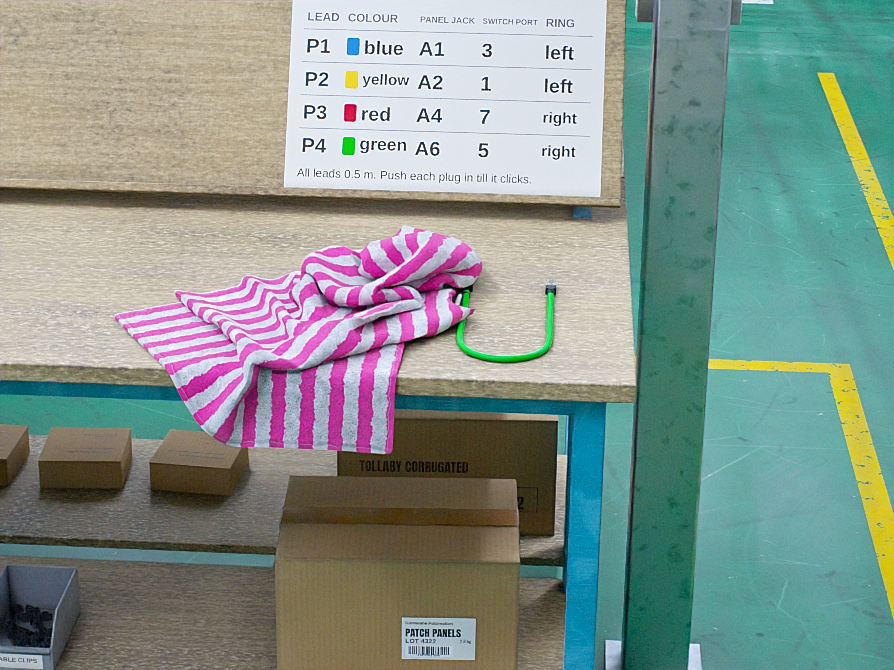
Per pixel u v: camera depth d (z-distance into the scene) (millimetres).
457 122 2765
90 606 3036
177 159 2780
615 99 2758
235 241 2655
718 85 2812
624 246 2654
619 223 2736
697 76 2809
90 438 3449
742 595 3442
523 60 2769
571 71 2764
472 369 2284
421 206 2790
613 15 2770
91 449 3411
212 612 3025
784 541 3619
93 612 3021
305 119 2776
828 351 4410
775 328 4526
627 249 2644
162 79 2792
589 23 2770
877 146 5774
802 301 4677
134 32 2800
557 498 3376
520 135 2760
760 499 3767
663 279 2924
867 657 3264
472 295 2489
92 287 2500
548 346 2332
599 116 2757
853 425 4065
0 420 4042
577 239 2676
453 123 2766
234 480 3387
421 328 2344
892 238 5072
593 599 2398
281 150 2774
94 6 2806
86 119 2792
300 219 2736
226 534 3248
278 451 3526
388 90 2774
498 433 3190
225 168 2776
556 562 3192
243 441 2279
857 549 3594
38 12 2810
